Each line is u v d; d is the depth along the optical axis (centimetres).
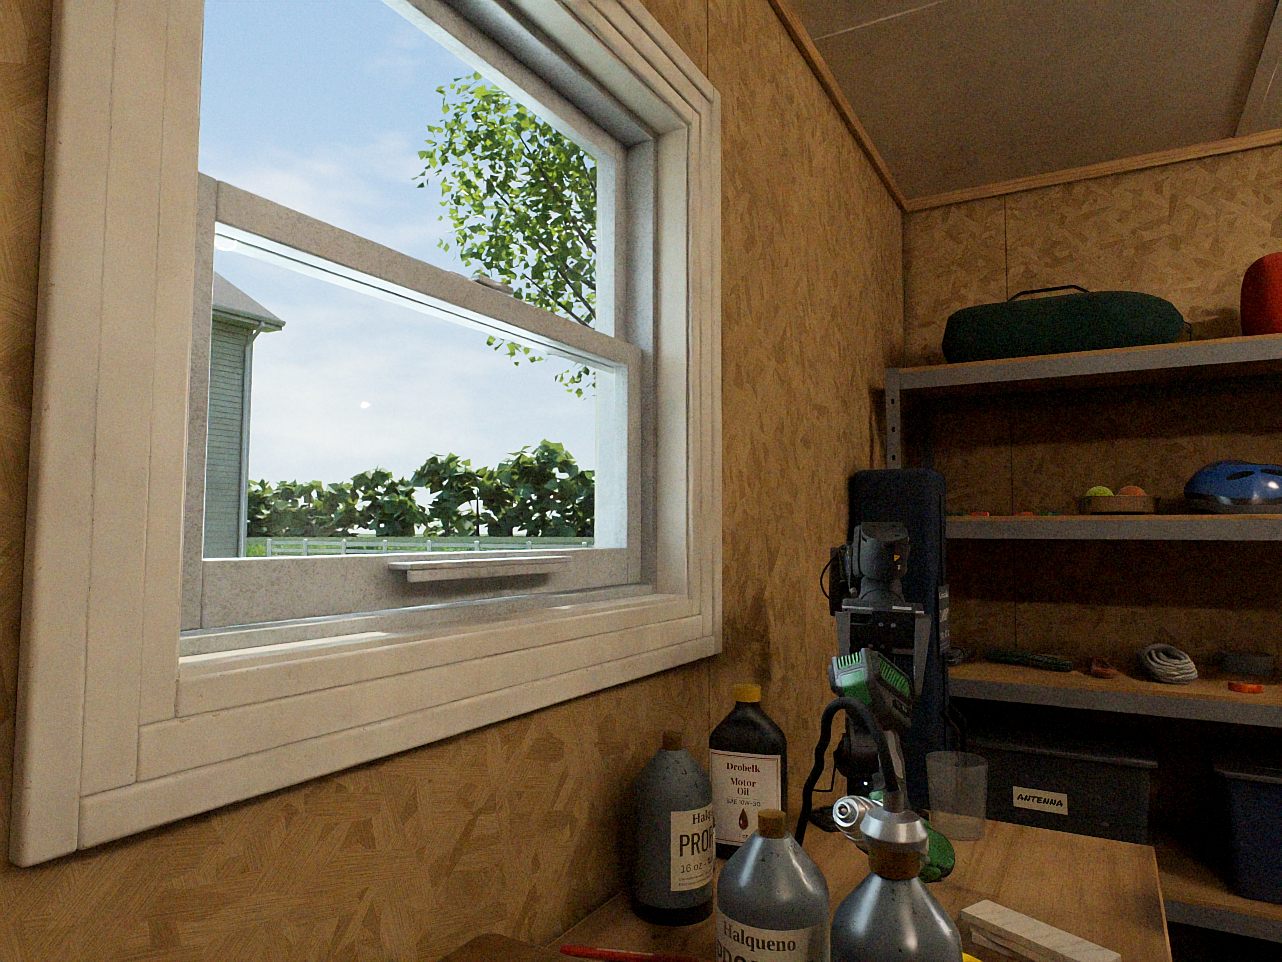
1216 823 208.3
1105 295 209.2
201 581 64.3
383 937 70.4
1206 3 168.4
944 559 204.0
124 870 52.2
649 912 95.5
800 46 177.1
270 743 60.1
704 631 125.2
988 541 251.4
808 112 183.4
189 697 55.3
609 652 101.2
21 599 47.7
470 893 80.1
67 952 49.2
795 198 173.6
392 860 71.6
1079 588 238.5
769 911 67.1
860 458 214.1
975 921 90.9
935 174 249.1
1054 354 200.5
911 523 192.9
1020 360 204.2
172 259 55.1
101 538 50.4
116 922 51.7
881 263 241.8
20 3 48.5
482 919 81.5
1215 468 197.2
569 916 94.4
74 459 48.7
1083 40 181.2
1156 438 231.2
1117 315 205.6
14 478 47.5
